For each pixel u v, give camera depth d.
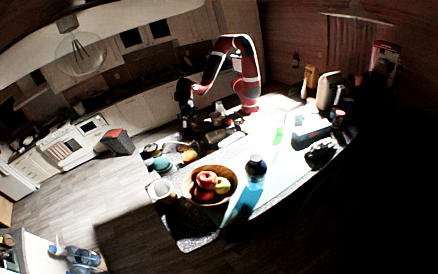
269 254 1.206
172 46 2.831
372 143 1.953
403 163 1.528
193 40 2.639
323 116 1.013
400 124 1.900
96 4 0.069
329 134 0.877
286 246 1.235
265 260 1.163
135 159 2.535
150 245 1.418
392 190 1.322
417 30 0.837
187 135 1.388
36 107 2.067
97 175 2.361
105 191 2.082
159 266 1.213
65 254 0.881
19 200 1.987
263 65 3.412
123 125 2.701
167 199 0.649
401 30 1.065
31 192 2.113
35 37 0.153
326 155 0.768
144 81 2.872
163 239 1.472
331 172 0.827
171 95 2.798
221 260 1.231
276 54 3.446
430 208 0.592
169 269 1.184
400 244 0.627
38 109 2.109
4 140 1.762
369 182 1.520
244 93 1.141
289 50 3.091
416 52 1.078
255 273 1.069
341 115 0.807
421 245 0.361
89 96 2.446
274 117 1.382
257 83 1.057
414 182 1.253
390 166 1.575
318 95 1.028
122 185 2.142
